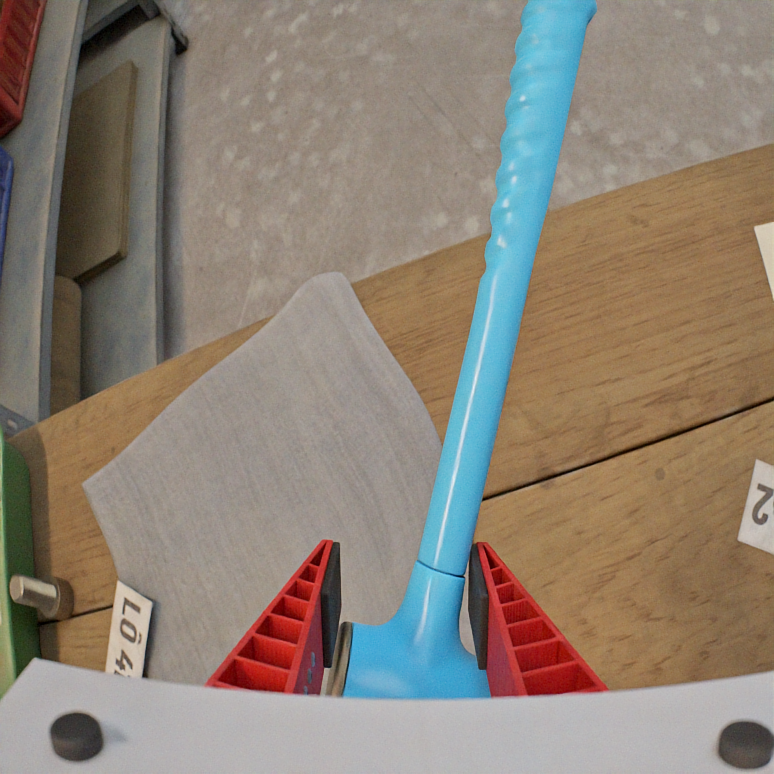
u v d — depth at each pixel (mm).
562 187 1475
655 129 1467
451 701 74
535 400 493
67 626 524
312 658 142
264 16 1771
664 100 1480
